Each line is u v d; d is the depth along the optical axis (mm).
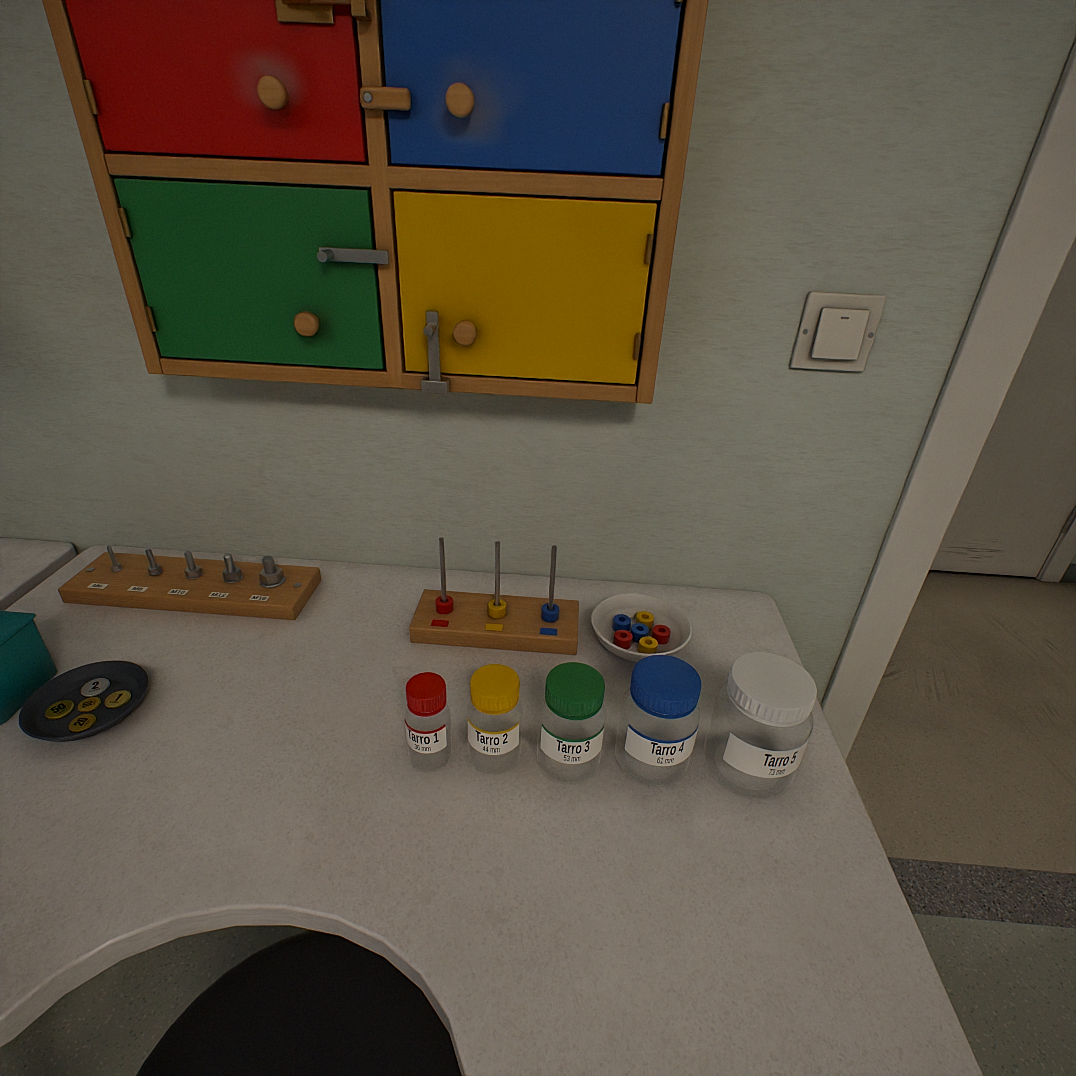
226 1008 616
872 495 786
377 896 485
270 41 529
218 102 555
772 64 574
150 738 607
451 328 641
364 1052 587
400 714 646
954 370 690
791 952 461
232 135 567
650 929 471
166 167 584
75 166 658
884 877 514
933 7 546
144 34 533
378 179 577
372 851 516
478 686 551
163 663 697
